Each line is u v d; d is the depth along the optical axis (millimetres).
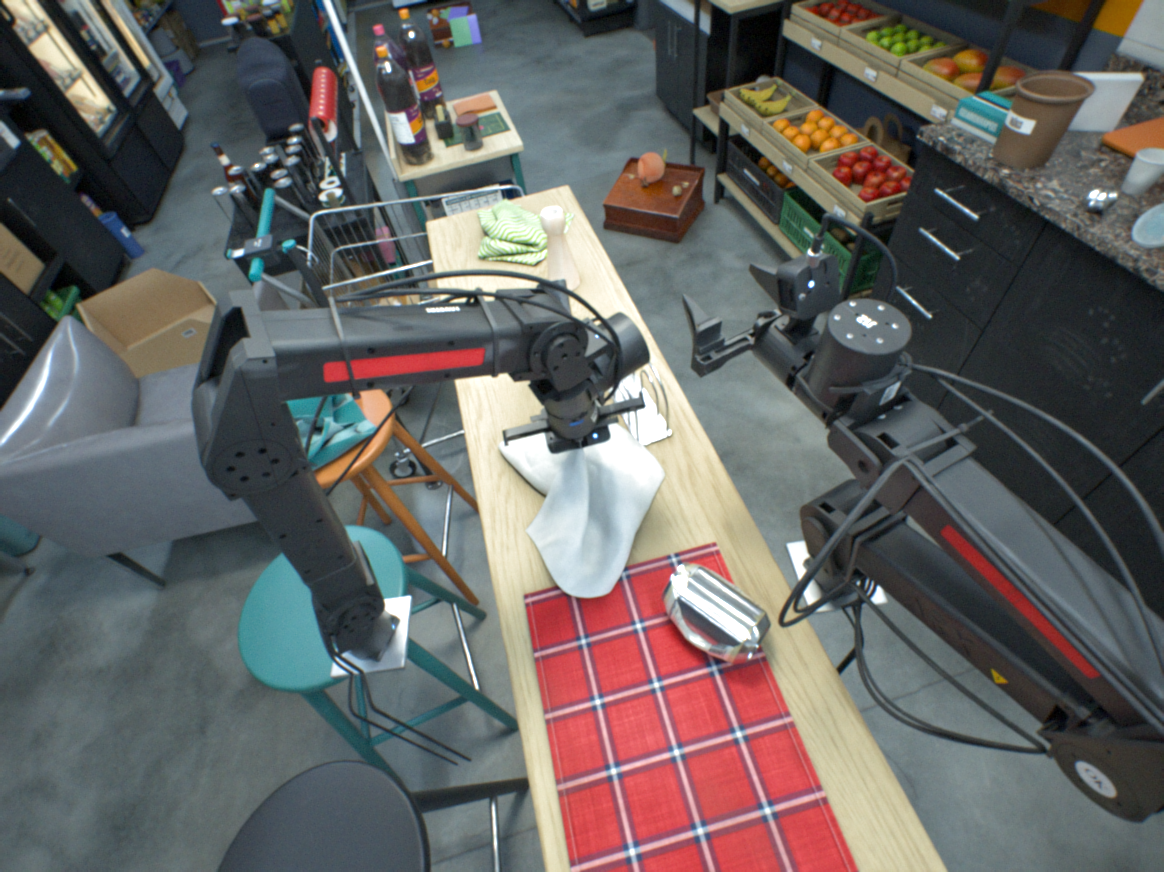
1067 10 1666
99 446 1426
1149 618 333
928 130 1561
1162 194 1264
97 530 1626
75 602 1987
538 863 1366
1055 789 1334
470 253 1186
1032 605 352
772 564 682
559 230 974
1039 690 410
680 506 747
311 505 459
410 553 1946
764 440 2062
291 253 1318
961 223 1569
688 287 2662
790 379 528
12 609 2001
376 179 3766
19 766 1658
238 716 1672
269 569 1122
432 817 1452
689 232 2942
